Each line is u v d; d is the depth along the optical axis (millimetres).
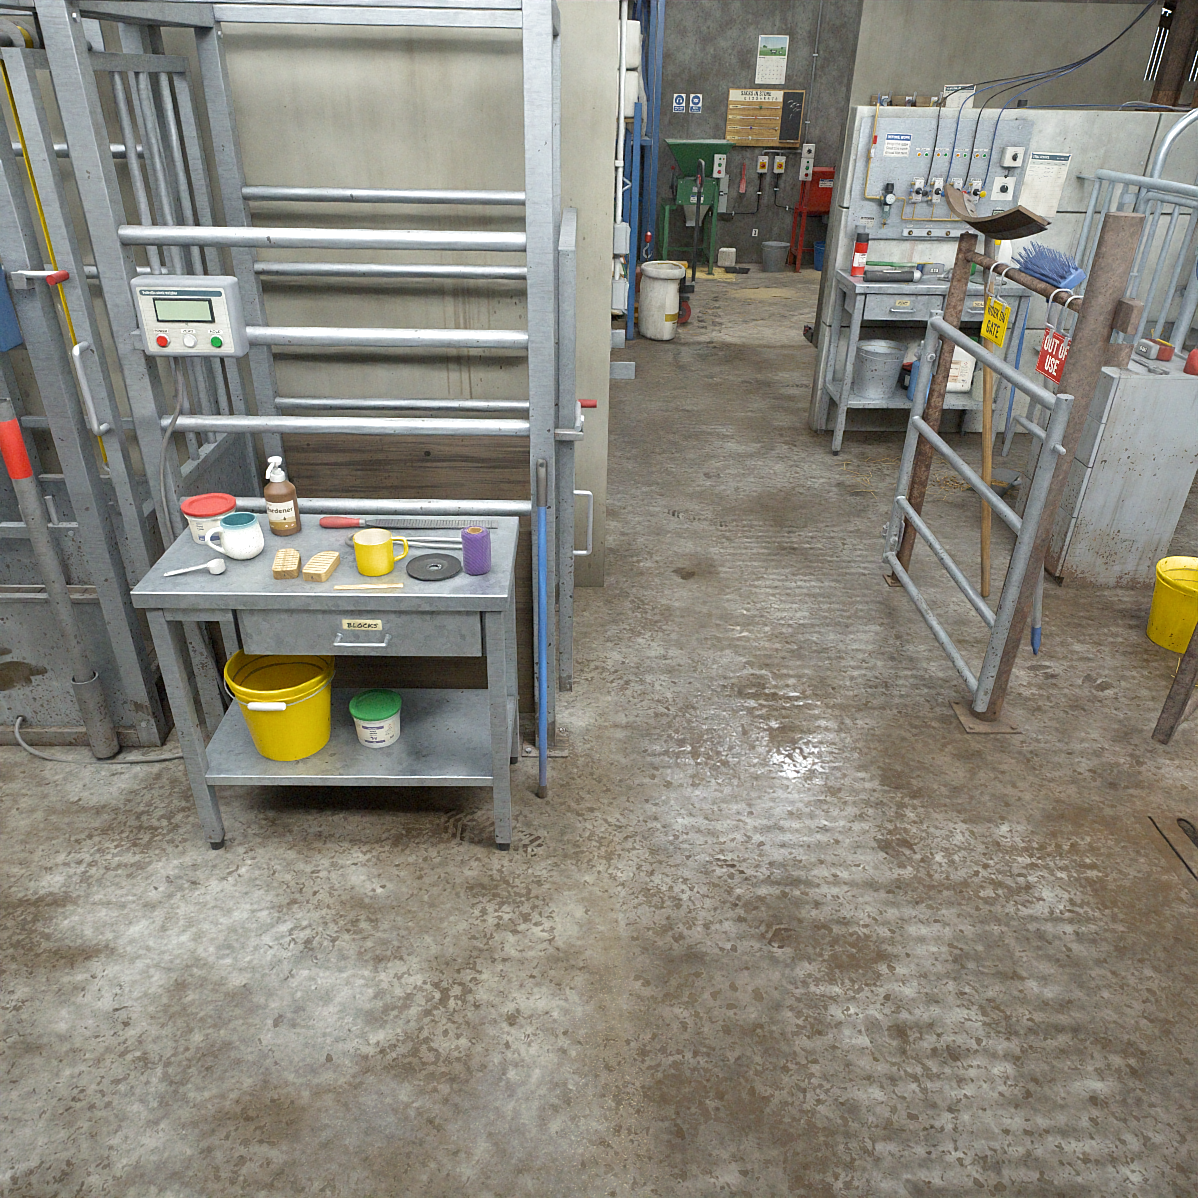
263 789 2604
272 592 2006
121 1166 1704
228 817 2504
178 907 2232
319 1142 1749
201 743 2252
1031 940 2193
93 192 2002
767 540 4073
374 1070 1877
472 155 2895
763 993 2052
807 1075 1885
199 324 2042
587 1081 1865
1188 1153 1761
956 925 2228
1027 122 4557
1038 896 2312
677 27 9108
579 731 2861
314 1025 1963
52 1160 1711
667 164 9717
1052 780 2700
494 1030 1961
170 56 2553
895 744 2833
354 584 2044
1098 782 2696
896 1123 1801
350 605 2018
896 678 3147
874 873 2370
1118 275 2246
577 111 2839
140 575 2469
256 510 2391
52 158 1986
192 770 2260
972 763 2761
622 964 2112
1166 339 5087
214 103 2674
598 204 2971
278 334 2169
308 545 2208
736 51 9217
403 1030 1957
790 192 9869
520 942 2161
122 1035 1935
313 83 2792
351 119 2841
